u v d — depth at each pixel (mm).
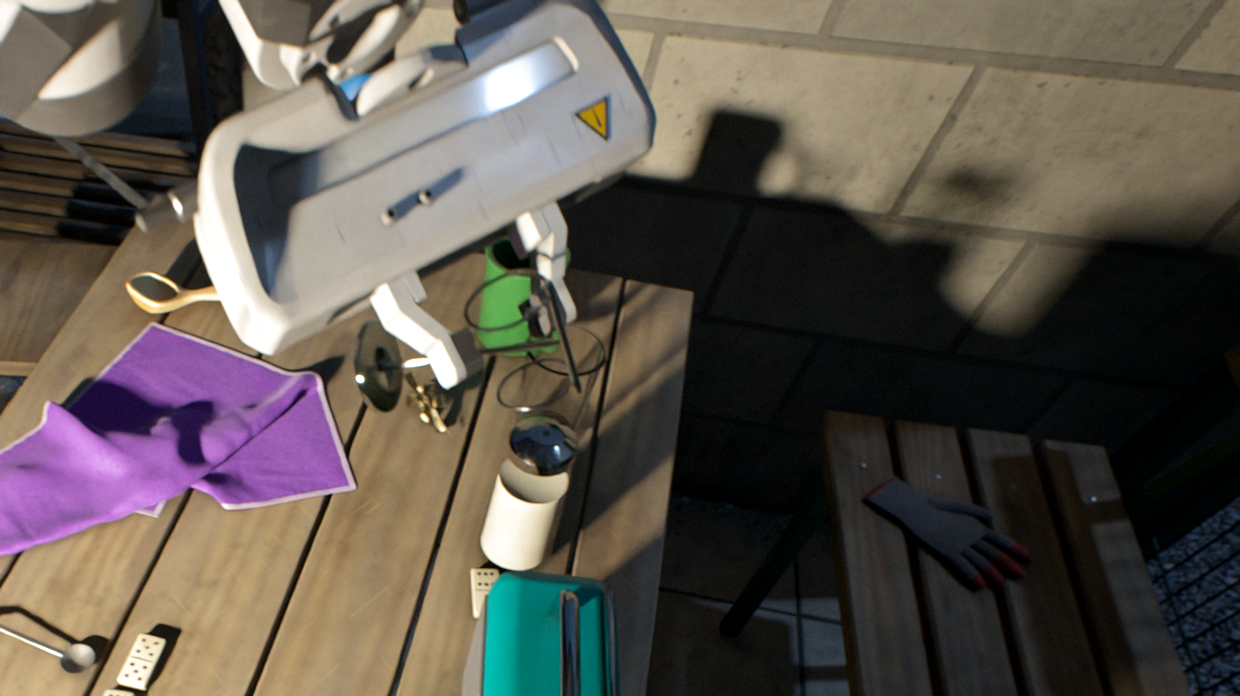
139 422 826
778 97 1133
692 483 1739
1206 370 1310
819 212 1244
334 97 308
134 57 379
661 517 773
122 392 849
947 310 1318
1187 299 1232
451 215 332
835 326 1382
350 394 849
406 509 774
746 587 1499
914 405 1470
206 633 706
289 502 777
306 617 715
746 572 1670
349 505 776
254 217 312
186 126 2481
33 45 342
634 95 346
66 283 1397
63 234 1863
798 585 1657
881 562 1127
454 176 331
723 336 1444
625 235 1337
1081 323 1291
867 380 1451
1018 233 1208
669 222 1304
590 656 514
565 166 342
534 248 363
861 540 1145
